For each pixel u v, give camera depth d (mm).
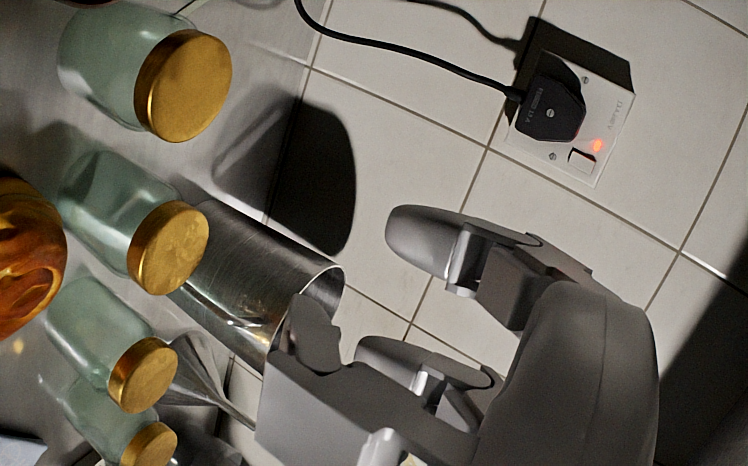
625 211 428
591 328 115
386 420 115
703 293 409
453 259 189
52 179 315
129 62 328
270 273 430
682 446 449
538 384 102
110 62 313
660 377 447
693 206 396
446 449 109
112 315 440
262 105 495
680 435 448
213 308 392
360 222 557
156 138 391
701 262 404
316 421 119
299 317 154
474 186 489
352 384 126
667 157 397
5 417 354
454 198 502
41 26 250
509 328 163
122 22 304
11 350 339
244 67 442
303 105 550
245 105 472
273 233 473
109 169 361
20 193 275
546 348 110
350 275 581
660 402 452
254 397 713
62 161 317
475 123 472
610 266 447
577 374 102
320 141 553
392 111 506
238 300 427
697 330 419
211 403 555
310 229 589
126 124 355
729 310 399
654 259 425
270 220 612
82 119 316
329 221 574
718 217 387
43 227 279
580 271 160
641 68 387
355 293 584
